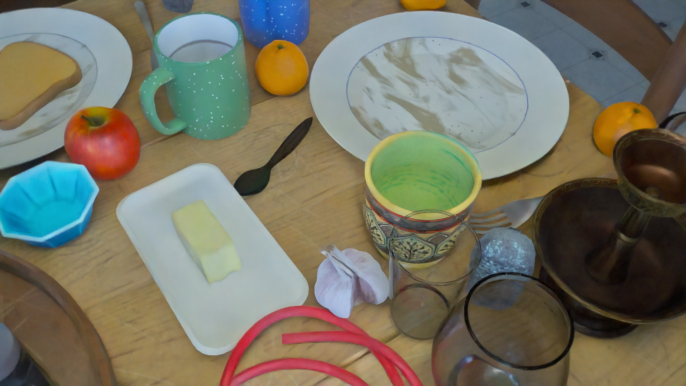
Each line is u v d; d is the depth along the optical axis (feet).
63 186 1.752
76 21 2.277
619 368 1.463
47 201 1.755
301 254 1.675
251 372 1.426
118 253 1.675
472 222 1.752
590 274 1.502
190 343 1.501
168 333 1.518
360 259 1.516
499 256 1.395
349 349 1.492
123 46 2.165
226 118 1.898
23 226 1.670
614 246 1.422
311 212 1.773
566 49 6.351
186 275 1.606
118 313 1.554
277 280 1.597
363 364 1.467
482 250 1.428
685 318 1.551
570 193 1.569
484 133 1.958
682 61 2.044
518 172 1.881
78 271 1.636
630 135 1.294
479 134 1.955
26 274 1.428
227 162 1.902
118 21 2.398
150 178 1.856
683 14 6.820
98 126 1.761
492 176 1.764
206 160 1.907
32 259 1.660
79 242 1.698
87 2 2.487
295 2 2.137
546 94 2.019
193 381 1.437
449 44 2.234
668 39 2.115
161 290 1.550
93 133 1.710
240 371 1.454
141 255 1.618
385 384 1.435
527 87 2.057
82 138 1.707
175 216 1.608
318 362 1.442
